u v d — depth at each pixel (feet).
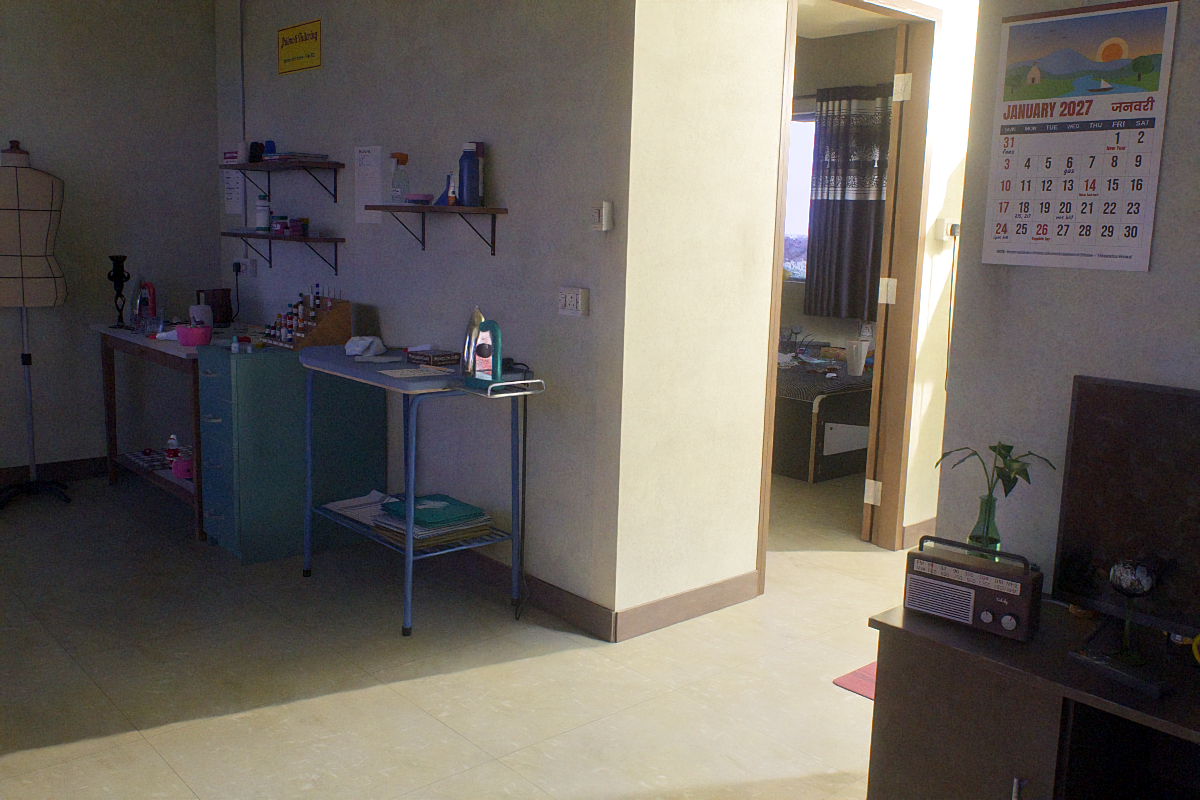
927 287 13.620
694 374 10.877
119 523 14.111
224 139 16.837
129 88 16.031
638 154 9.936
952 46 13.241
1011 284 7.177
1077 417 6.315
